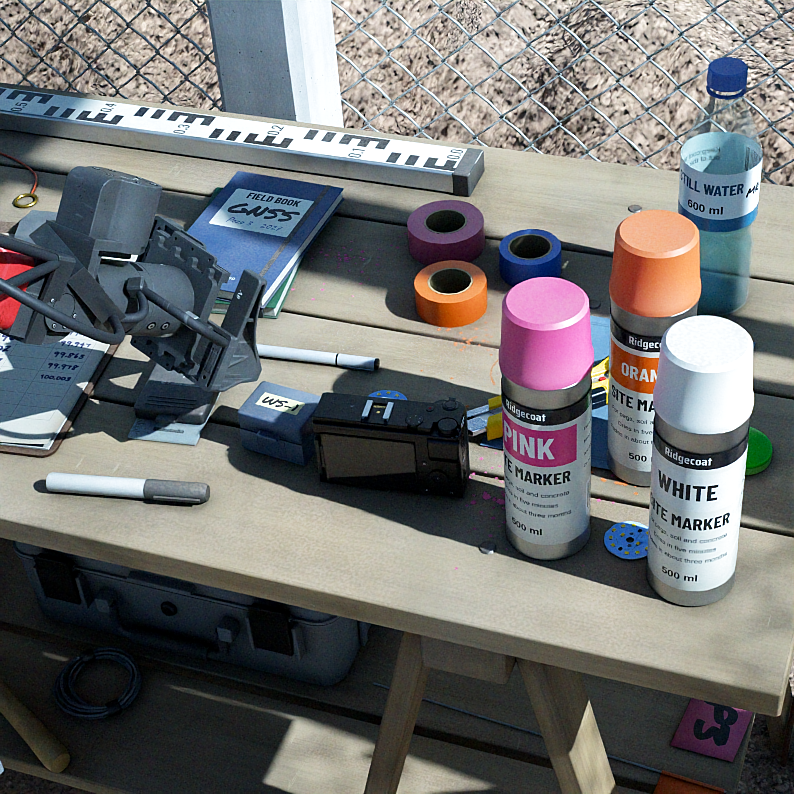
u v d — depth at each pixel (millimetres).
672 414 1068
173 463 1337
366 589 1214
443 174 1603
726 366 1035
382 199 1617
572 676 1290
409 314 1470
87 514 1298
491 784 1637
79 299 1132
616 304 1179
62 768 1681
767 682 1121
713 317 1073
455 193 1611
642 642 1156
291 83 1934
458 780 1644
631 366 1201
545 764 1666
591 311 1454
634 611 1179
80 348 1456
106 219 1159
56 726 1733
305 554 1247
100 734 1721
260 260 1504
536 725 1690
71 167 1706
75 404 1400
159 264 1254
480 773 1648
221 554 1253
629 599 1188
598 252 1525
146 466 1337
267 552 1251
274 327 1469
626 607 1182
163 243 1279
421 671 1294
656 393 1082
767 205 1562
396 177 1625
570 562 1220
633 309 1165
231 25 1911
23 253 1063
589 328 1106
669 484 1109
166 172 1685
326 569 1233
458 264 1476
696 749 1649
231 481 1316
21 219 1598
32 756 1705
